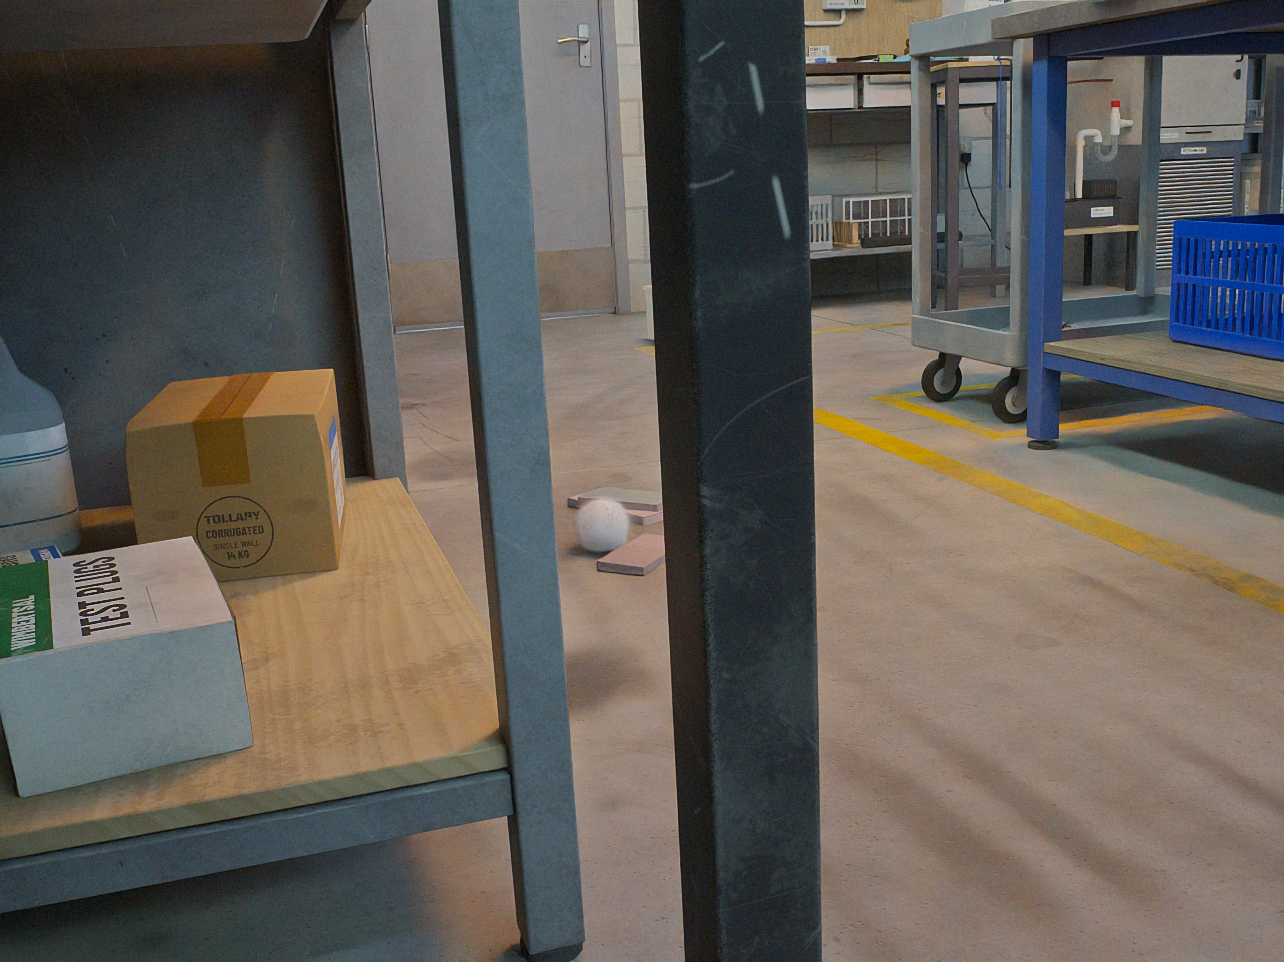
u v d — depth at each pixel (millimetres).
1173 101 4698
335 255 1725
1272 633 1461
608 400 3128
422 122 4513
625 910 990
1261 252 2033
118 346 1663
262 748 900
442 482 2392
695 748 466
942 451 2427
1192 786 1127
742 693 449
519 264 803
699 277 410
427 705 960
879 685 1383
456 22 759
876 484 2213
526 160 790
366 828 862
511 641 858
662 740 1280
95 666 844
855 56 4888
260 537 1277
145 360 1678
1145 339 2319
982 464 2312
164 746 875
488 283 800
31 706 831
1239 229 2073
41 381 1643
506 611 852
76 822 806
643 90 430
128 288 1651
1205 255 2259
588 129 4704
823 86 4420
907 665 1432
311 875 1061
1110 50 2259
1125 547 1800
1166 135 4725
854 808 1126
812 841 473
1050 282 2320
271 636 1122
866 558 1816
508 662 861
